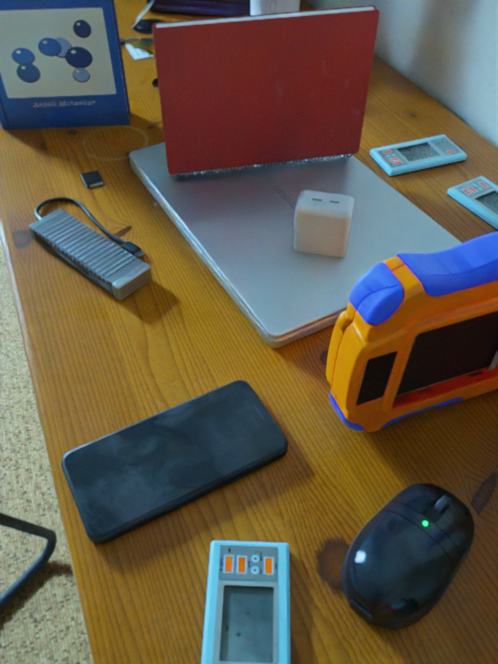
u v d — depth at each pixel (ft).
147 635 1.180
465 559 1.279
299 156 2.160
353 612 1.208
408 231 1.927
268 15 1.817
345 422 1.421
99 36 2.239
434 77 2.728
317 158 2.216
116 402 1.555
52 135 2.448
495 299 1.250
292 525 1.331
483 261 1.202
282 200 2.041
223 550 1.265
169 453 1.415
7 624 3.515
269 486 1.395
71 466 1.392
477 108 2.532
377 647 1.165
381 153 2.300
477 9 2.379
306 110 2.035
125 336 1.709
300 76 1.945
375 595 1.142
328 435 1.487
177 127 1.985
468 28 2.452
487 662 1.147
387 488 1.391
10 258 1.937
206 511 1.354
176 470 1.385
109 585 1.245
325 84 1.982
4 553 3.798
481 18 2.373
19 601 3.602
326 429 1.499
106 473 1.380
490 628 1.187
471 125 2.594
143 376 1.612
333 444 1.470
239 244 1.886
